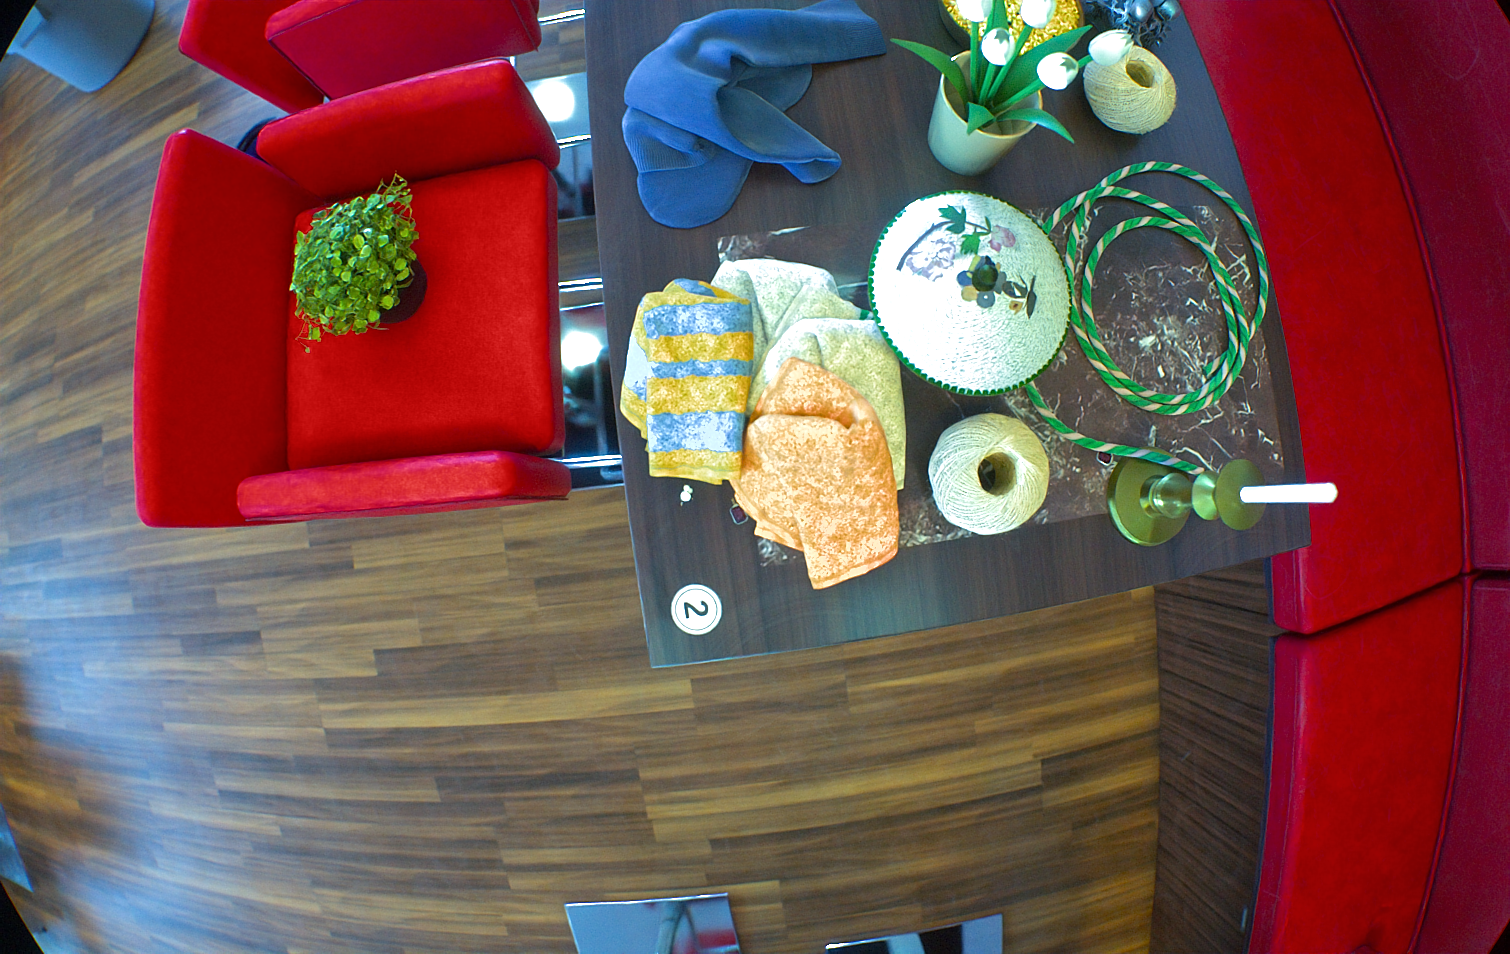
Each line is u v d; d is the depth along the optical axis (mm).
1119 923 1664
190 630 1689
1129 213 662
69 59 1467
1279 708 1055
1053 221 653
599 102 666
